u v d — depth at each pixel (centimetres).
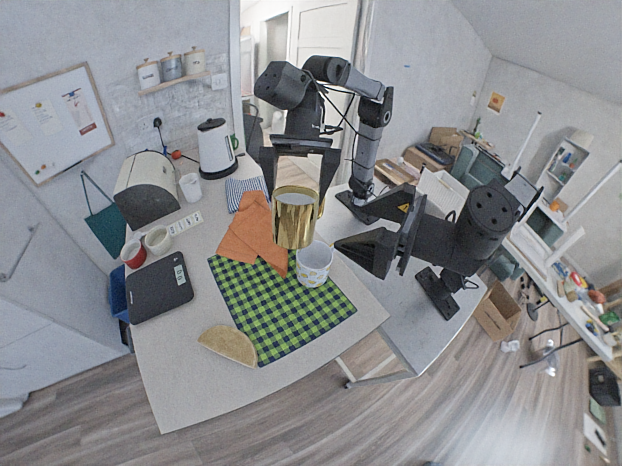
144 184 51.4
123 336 101.6
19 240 33.6
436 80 163.8
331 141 31.4
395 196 30.0
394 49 114.9
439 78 163.5
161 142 85.1
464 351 114.2
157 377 30.5
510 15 66.5
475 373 100.1
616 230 104.4
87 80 38.5
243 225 62.0
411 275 61.2
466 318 50.4
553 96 130.3
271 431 81.4
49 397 49.7
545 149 176.4
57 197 54.8
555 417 57.2
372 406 94.4
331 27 111.9
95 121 51.8
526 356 98.9
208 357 36.8
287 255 56.0
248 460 65.7
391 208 31.9
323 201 41.0
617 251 105.8
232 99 93.3
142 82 51.5
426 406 90.0
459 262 21.4
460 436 69.5
